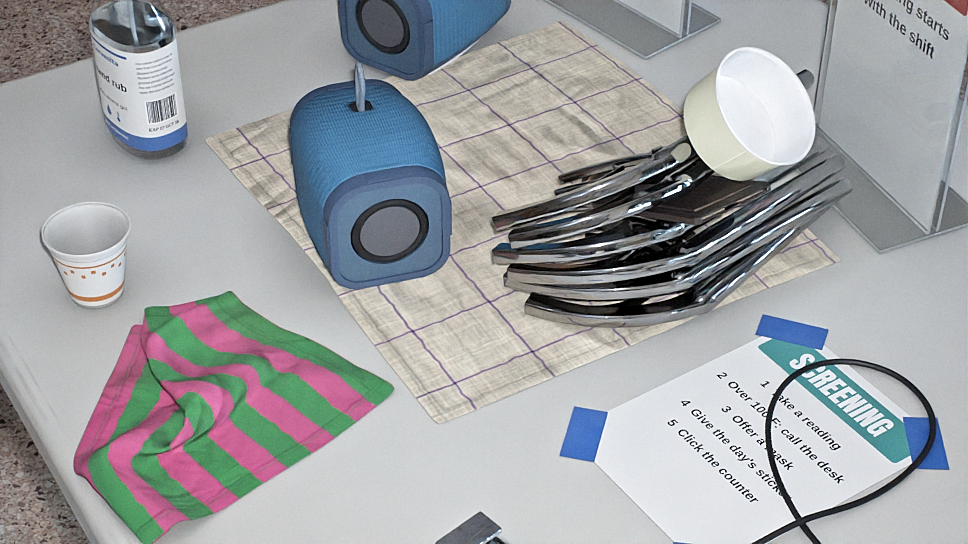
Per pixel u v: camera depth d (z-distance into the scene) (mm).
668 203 1163
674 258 1154
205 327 1153
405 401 1127
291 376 1133
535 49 1444
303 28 1469
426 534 1040
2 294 1205
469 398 1128
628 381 1142
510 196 1290
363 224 1173
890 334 1179
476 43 1452
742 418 1116
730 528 1045
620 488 1070
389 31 1385
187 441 1089
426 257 1206
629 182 1142
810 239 1255
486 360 1155
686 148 1158
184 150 1335
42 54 2790
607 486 1071
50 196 1290
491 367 1150
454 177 1309
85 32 2840
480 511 961
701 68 1425
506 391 1133
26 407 1131
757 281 1219
